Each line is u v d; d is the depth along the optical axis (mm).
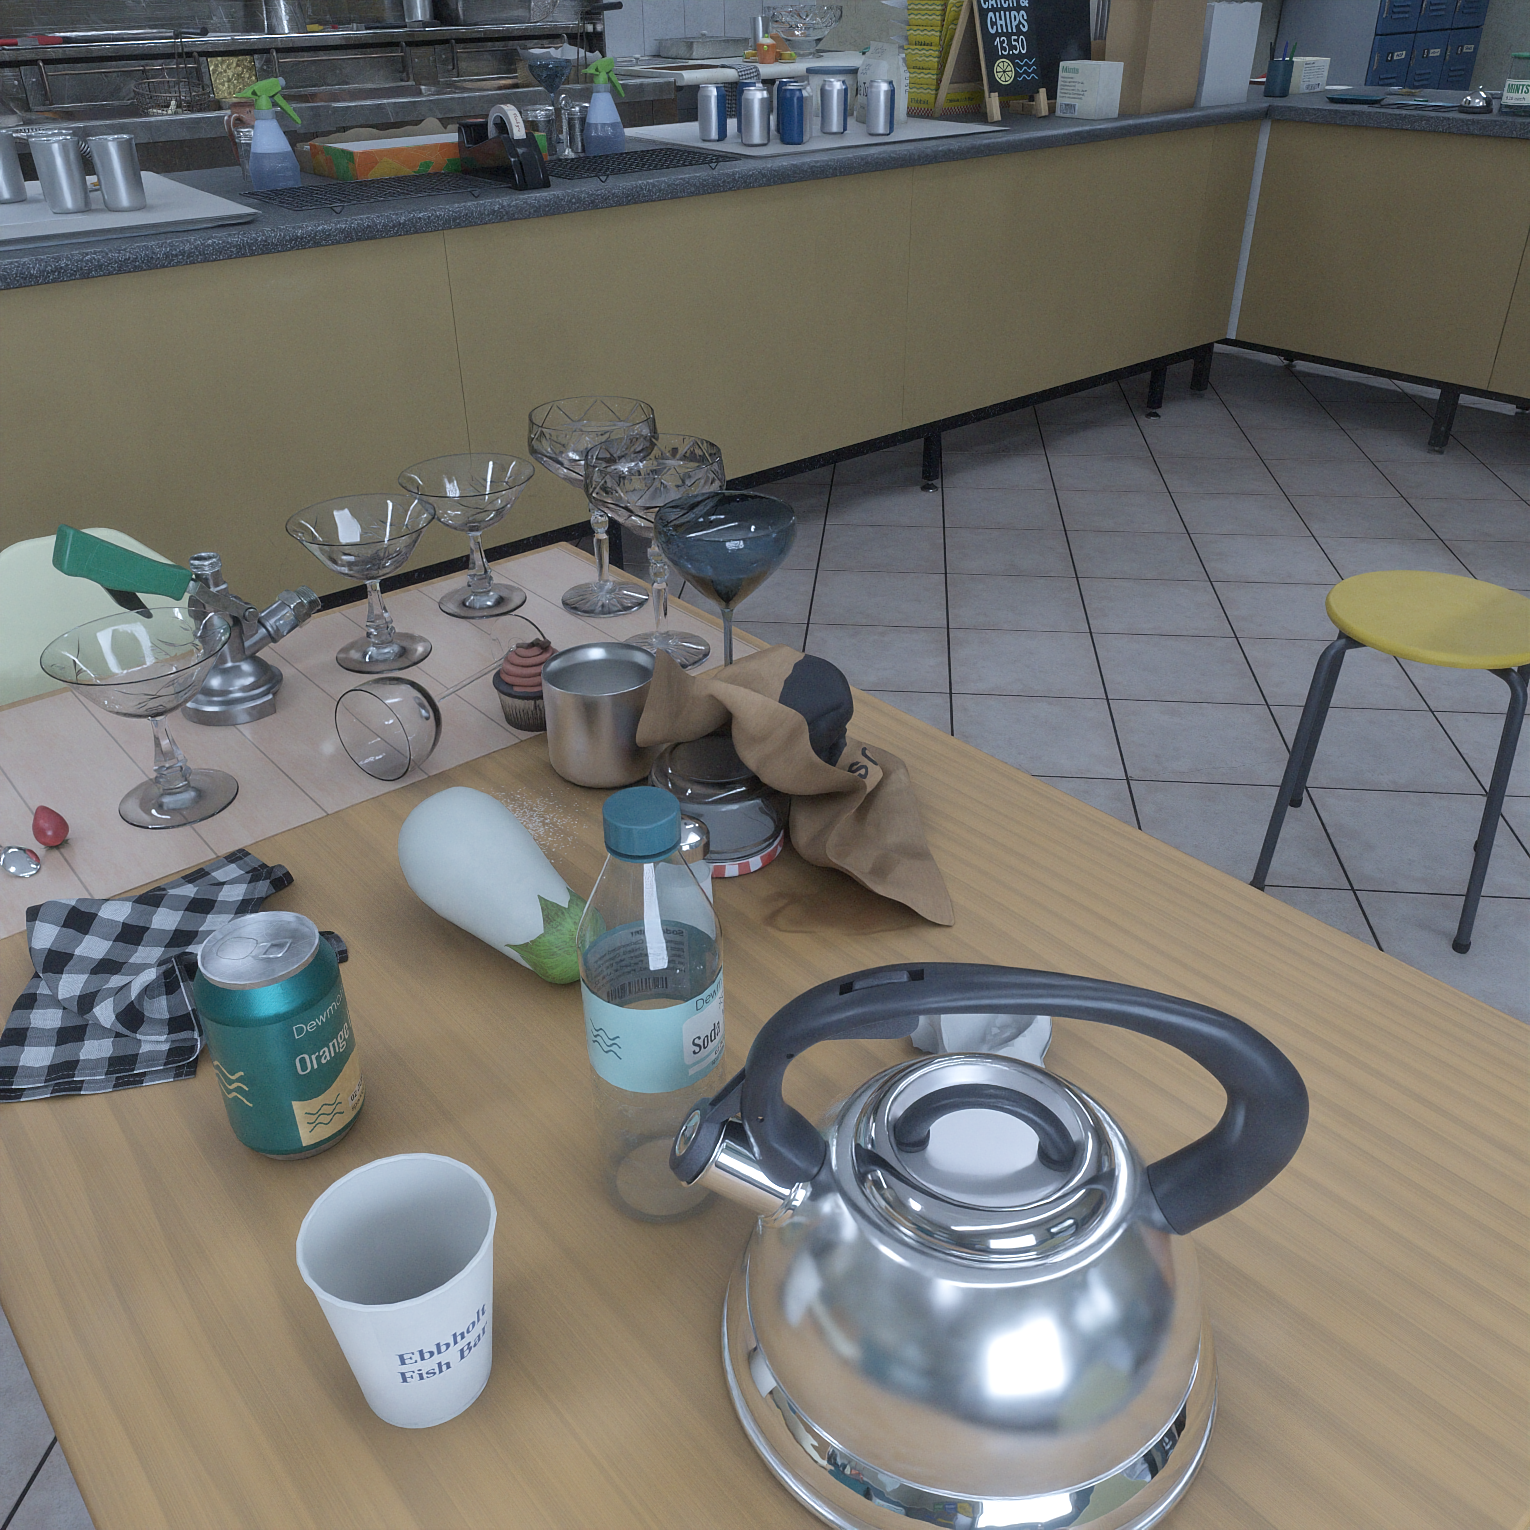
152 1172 669
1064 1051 735
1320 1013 759
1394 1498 521
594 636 1191
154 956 793
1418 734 2512
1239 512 3517
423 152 2717
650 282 2791
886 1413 487
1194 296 4033
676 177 2715
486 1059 735
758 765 847
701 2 5441
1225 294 4132
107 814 951
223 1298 606
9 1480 1307
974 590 3107
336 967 651
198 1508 523
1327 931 822
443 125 4209
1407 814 2281
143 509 2313
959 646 2857
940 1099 515
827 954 809
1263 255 4046
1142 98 3613
